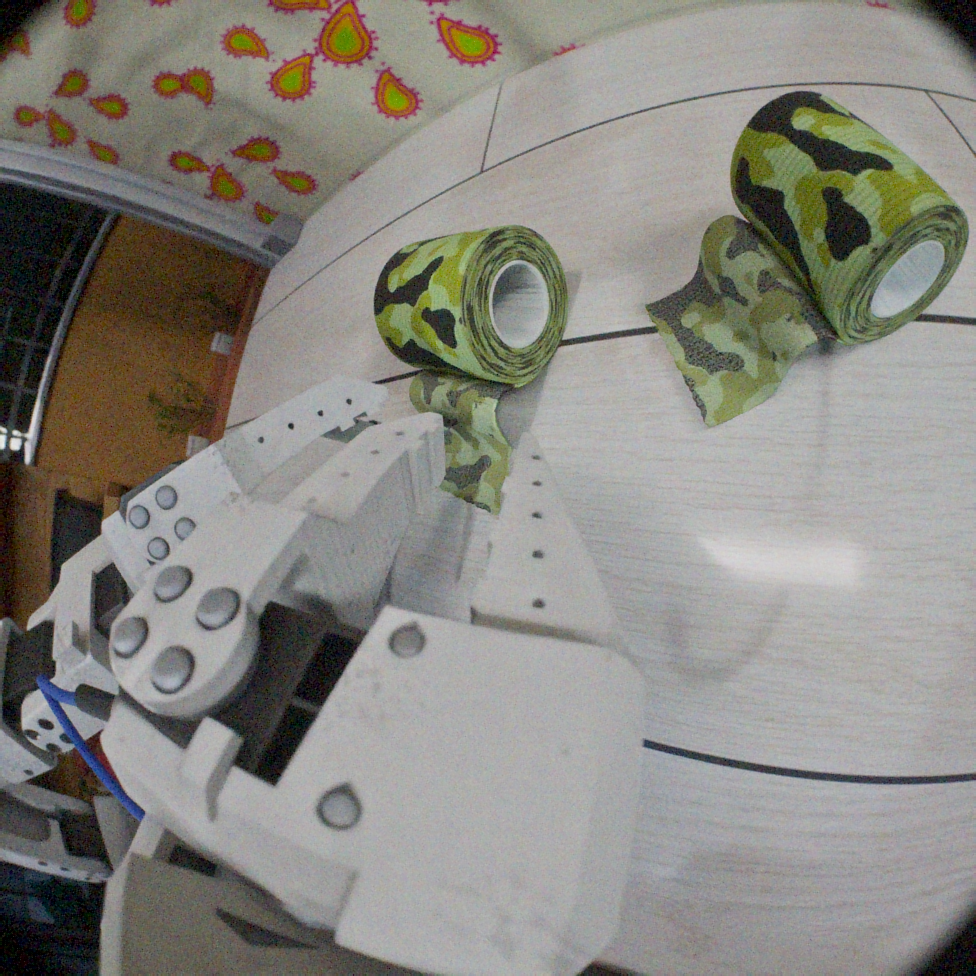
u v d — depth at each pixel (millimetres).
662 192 133
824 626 84
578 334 151
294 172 330
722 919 69
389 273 140
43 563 651
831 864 56
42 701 60
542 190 175
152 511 87
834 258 59
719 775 92
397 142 298
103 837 98
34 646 74
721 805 88
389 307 141
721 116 115
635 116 144
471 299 119
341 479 81
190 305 966
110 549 87
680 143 128
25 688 61
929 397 69
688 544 115
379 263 262
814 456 93
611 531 132
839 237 55
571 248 159
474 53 194
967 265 53
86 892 908
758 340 98
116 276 762
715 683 101
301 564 60
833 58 68
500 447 157
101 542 105
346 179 349
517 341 145
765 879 68
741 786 86
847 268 57
